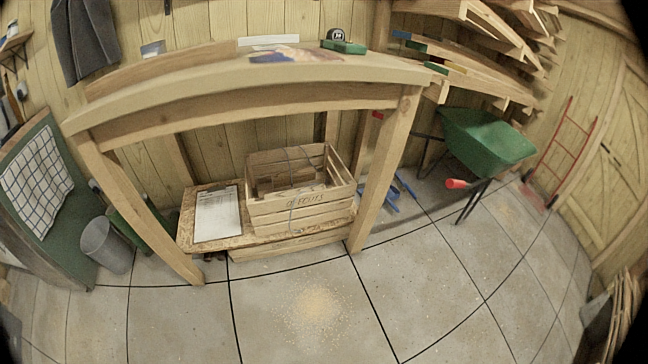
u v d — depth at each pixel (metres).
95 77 0.475
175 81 0.254
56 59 0.282
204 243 0.718
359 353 0.585
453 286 0.776
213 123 0.354
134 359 0.390
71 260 0.463
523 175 1.528
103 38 0.352
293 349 0.599
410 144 1.363
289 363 0.552
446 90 0.574
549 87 0.895
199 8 0.517
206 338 0.582
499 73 0.839
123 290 0.631
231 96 0.333
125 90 0.255
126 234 0.675
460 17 0.392
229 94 0.329
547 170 1.191
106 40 0.368
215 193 0.922
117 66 0.506
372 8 0.693
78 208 0.618
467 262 0.870
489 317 0.597
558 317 0.376
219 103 0.333
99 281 0.608
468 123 1.202
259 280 0.826
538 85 1.095
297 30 0.701
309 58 0.332
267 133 0.987
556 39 0.637
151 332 0.527
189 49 0.300
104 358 0.307
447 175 1.460
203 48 0.312
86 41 0.314
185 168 0.881
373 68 0.343
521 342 0.408
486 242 0.955
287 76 0.313
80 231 0.597
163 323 0.580
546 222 1.006
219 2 0.530
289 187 0.934
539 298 0.555
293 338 0.636
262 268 0.873
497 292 0.690
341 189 0.725
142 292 0.661
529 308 0.539
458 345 0.536
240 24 0.619
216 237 0.740
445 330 0.610
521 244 0.896
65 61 0.282
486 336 0.524
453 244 0.971
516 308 0.576
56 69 0.310
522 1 0.360
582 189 0.744
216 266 0.853
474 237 0.994
